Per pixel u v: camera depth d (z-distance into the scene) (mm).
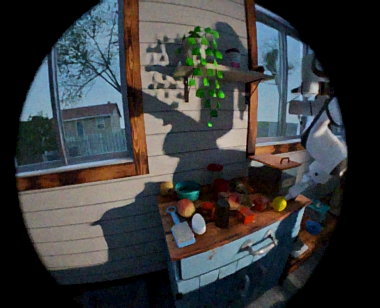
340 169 302
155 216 882
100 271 869
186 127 798
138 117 692
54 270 760
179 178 865
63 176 644
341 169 301
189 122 796
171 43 658
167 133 775
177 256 430
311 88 499
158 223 902
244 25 733
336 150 308
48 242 707
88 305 723
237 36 741
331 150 318
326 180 399
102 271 873
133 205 820
